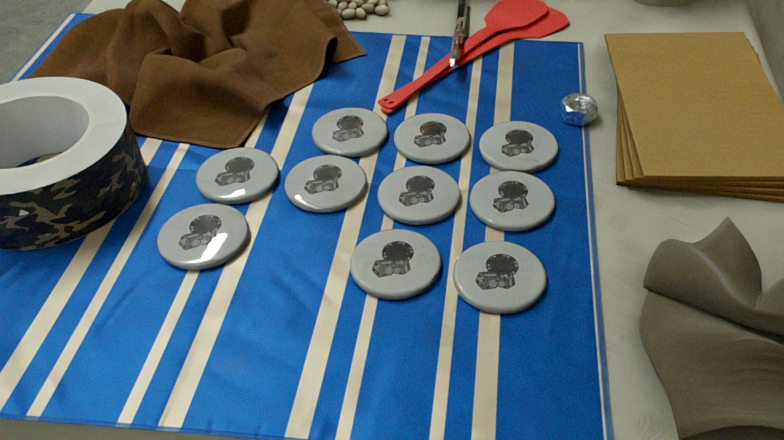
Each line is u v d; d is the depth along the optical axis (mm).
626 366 411
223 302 445
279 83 602
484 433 382
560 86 600
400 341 423
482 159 537
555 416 388
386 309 439
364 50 640
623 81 574
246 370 410
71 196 462
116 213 495
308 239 481
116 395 401
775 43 727
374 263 456
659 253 440
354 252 464
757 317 396
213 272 462
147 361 416
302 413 391
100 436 401
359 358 415
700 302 424
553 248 473
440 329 428
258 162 526
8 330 433
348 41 650
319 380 405
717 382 390
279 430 384
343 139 544
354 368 410
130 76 587
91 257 472
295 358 415
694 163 504
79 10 2174
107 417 392
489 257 459
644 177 498
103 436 401
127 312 440
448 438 380
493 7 688
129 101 574
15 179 451
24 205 451
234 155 532
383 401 395
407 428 384
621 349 419
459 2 682
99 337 428
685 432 373
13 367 415
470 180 521
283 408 393
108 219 491
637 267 462
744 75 576
